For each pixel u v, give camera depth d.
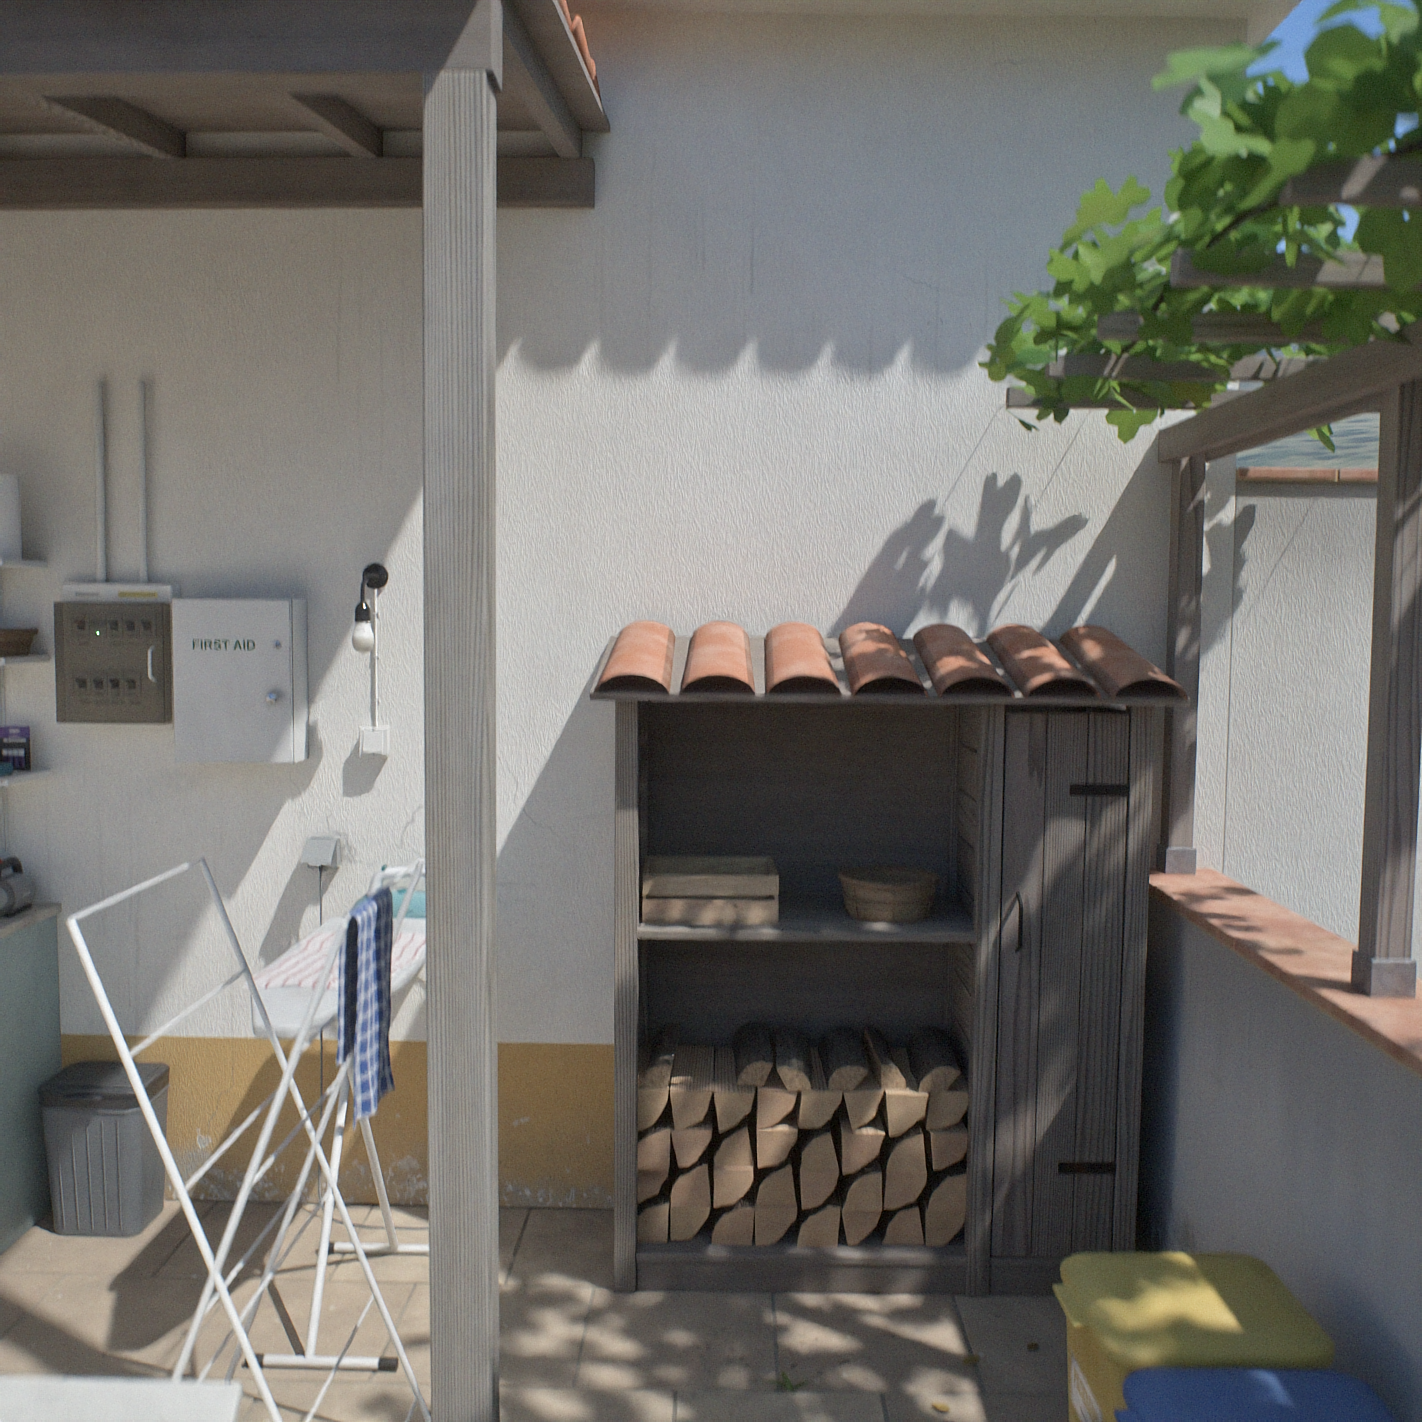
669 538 3.712
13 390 3.712
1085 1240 3.344
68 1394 1.532
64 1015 3.833
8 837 3.795
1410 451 2.403
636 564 3.719
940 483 3.691
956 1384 2.970
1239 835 3.745
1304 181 1.624
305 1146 3.848
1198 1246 3.183
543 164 3.589
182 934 3.811
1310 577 3.693
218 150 3.658
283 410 3.704
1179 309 2.301
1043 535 3.696
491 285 2.166
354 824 3.781
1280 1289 2.331
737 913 3.389
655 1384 2.962
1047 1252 3.347
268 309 3.686
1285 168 1.617
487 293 2.132
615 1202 3.351
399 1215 3.786
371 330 3.686
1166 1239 3.416
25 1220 3.636
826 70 3.619
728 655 3.315
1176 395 3.205
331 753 3.768
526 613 3.733
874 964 3.772
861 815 3.743
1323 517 3.681
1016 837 3.276
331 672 3.752
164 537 3.734
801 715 3.727
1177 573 3.604
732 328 3.670
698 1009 3.788
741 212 3.648
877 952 3.769
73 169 3.608
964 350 3.665
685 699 3.170
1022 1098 3.321
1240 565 3.693
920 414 3.679
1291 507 3.680
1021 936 3.250
